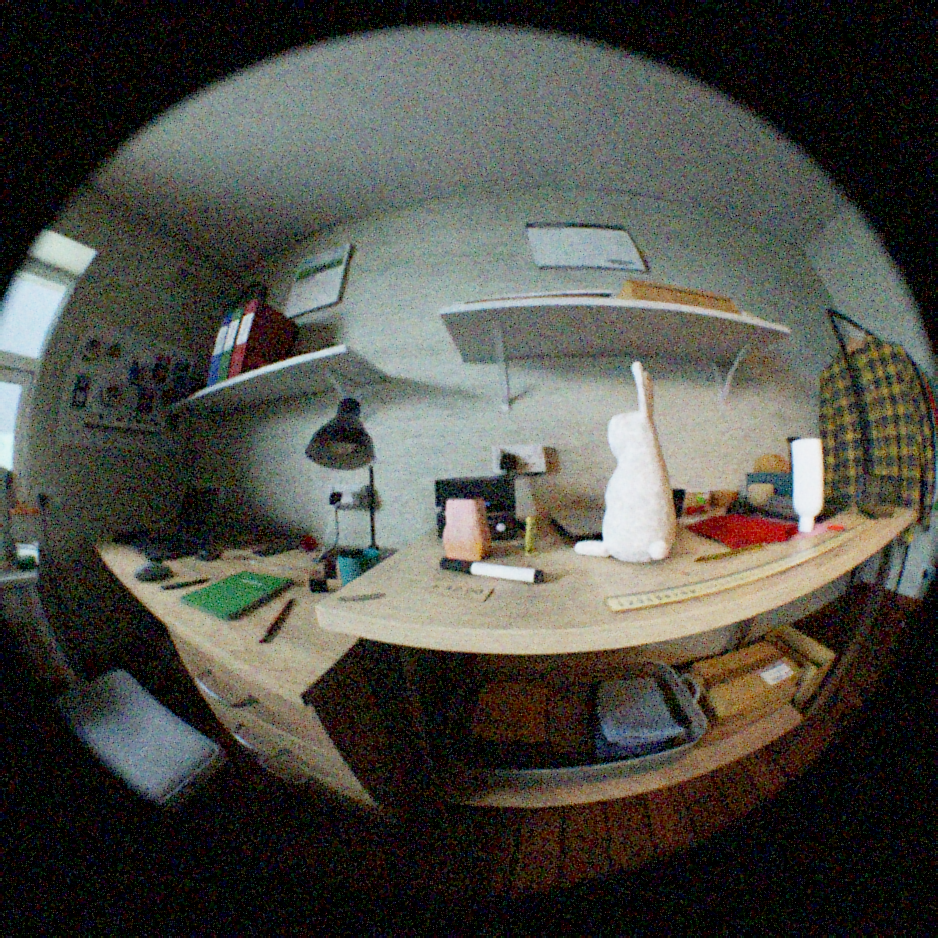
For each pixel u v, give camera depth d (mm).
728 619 153
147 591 301
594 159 577
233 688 241
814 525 234
